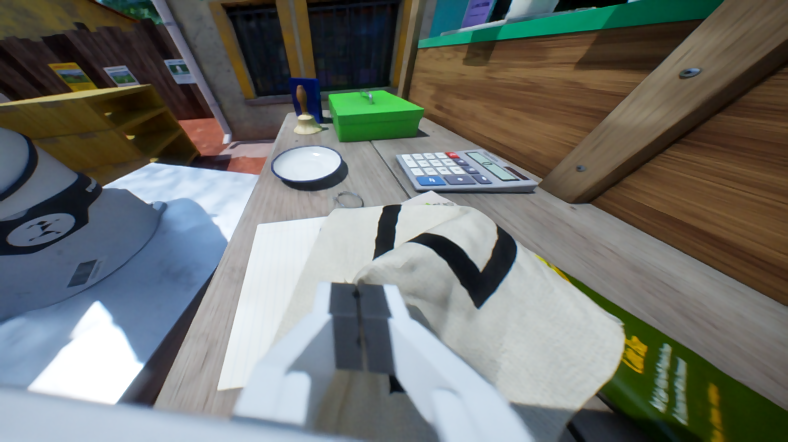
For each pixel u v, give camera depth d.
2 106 0.766
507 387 0.091
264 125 1.930
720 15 0.123
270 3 1.363
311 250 0.180
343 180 0.287
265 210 0.241
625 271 0.149
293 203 0.249
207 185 0.364
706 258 0.148
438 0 1.304
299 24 1.365
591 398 0.098
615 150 0.174
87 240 0.203
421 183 0.247
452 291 0.098
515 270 0.116
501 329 0.102
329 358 0.051
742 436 0.080
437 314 0.094
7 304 0.178
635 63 0.169
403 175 0.287
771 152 0.122
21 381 0.144
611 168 0.178
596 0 2.567
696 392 0.088
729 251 0.139
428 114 0.501
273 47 1.504
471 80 0.349
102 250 0.212
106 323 0.173
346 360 0.053
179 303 0.184
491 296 0.106
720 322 0.119
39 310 0.187
